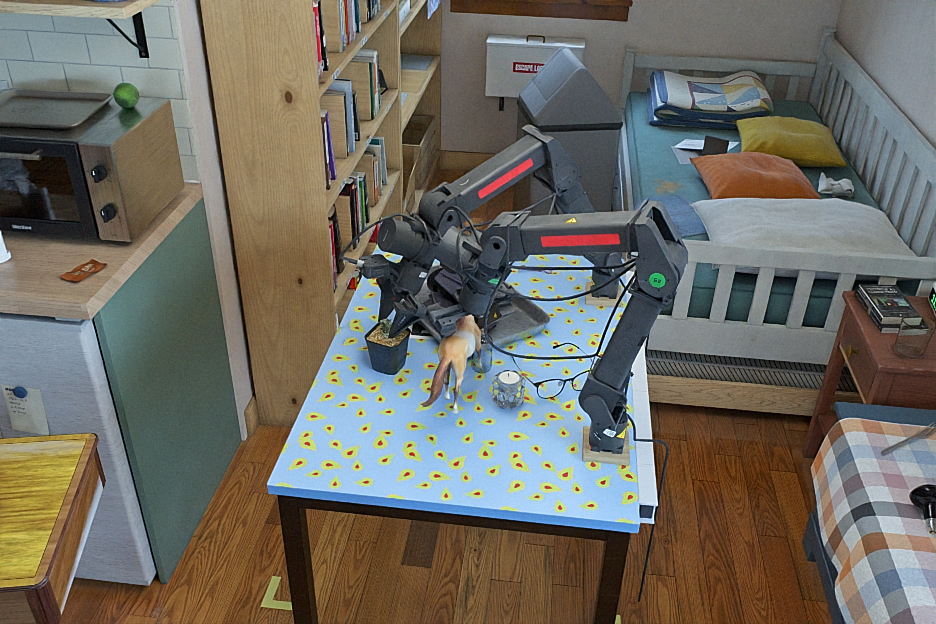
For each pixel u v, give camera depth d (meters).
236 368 2.629
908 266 2.457
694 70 4.164
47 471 1.601
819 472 2.141
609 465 1.452
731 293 2.628
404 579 2.306
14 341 1.836
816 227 2.655
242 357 2.674
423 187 4.157
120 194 1.889
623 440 1.454
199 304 2.334
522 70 4.163
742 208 2.766
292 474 1.418
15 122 1.883
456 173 4.608
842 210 2.755
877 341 2.244
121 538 2.136
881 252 2.588
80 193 1.897
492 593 2.273
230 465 2.664
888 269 2.470
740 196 3.008
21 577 1.394
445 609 2.227
